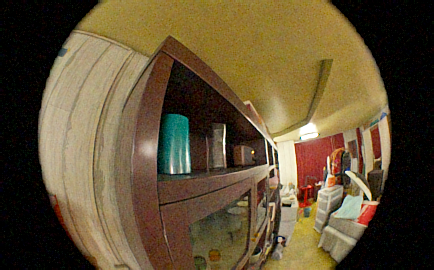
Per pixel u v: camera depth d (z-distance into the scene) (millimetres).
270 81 952
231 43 477
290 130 2317
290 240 1248
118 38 269
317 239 782
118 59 331
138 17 209
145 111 132
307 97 1117
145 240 81
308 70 680
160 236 101
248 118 535
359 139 1673
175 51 188
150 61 180
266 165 801
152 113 141
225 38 445
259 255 543
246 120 541
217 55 567
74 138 165
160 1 168
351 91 503
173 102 358
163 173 250
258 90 1118
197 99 353
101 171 258
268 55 531
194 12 277
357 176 654
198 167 707
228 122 562
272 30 346
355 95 510
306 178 3304
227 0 213
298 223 1770
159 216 114
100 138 279
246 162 725
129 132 134
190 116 476
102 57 241
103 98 287
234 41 462
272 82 963
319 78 721
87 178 192
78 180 149
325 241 498
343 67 320
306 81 835
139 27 272
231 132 735
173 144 279
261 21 308
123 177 135
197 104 384
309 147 3510
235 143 1083
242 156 718
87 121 226
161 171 251
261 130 799
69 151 135
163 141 277
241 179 355
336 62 331
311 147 3443
